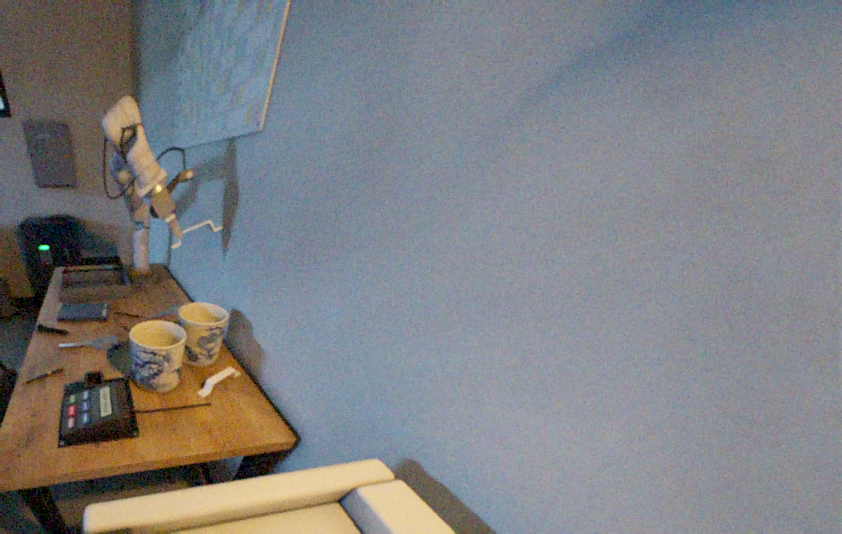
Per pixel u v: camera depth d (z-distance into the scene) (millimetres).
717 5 169
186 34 955
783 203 158
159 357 623
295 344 581
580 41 215
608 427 222
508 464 281
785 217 158
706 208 178
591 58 212
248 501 309
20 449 566
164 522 298
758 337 167
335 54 420
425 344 343
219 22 732
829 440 153
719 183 173
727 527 182
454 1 284
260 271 679
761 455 170
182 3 960
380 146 370
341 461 494
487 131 270
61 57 1867
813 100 149
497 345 280
